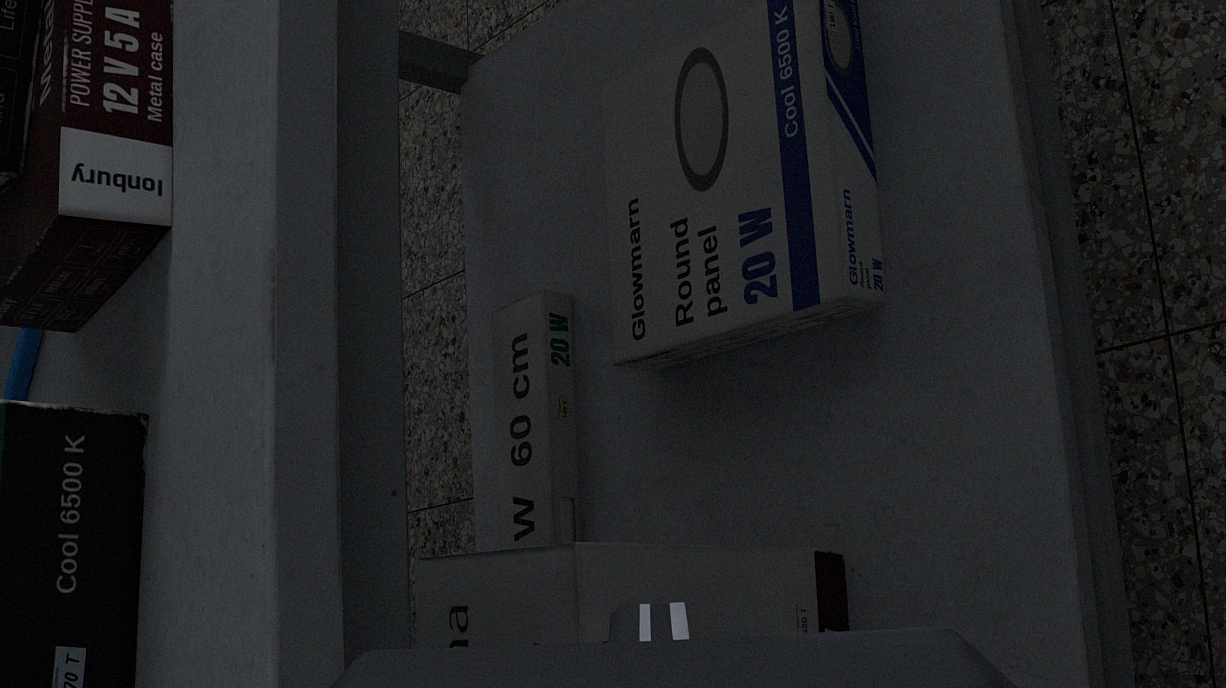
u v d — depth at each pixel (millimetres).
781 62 888
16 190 463
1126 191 979
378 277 438
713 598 769
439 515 1670
